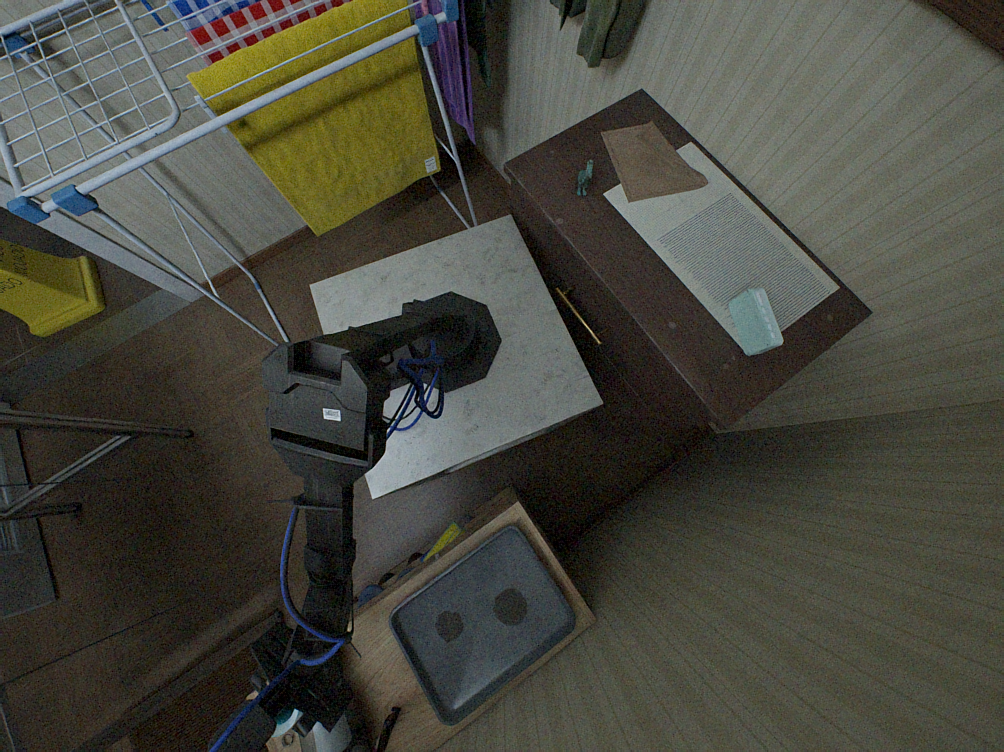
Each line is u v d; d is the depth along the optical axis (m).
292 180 0.916
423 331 0.450
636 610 0.669
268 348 1.460
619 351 0.781
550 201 0.696
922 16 0.409
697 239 0.673
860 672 0.346
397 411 0.467
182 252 1.324
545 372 0.674
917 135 0.468
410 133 1.004
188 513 1.293
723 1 0.566
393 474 0.626
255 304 1.512
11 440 1.329
